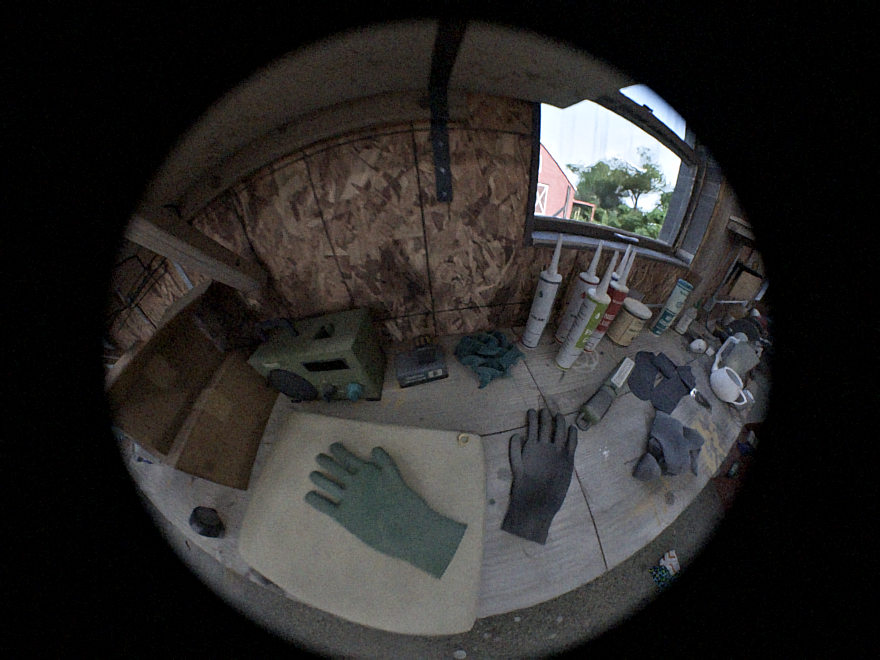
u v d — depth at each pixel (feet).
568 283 1.457
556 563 0.461
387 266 1.230
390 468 0.727
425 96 0.457
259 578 0.328
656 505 0.470
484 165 0.798
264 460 0.909
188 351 0.627
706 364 1.011
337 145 0.618
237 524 0.532
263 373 0.995
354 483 0.661
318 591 0.324
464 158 0.766
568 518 0.615
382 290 1.362
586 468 0.783
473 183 0.880
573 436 0.880
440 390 1.316
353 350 0.932
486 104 0.520
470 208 0.995
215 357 0.843
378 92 0.411
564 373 1.304
